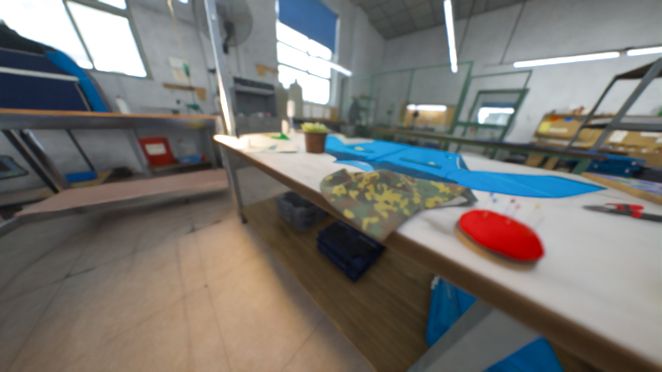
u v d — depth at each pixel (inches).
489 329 6.58
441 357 8.87
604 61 105.55
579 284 4.83
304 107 144.70
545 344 13.89
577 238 7.22
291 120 41.99
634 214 9.58
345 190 10.13
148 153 64.72
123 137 68.43
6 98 40.28
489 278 5.02
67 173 57.22
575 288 4.69
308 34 124.97
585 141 120.34
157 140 65.13
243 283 28.92
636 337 3.45
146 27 63.15
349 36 157.56
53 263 28.23
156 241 36.28
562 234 7.49
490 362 6.90
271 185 73.22
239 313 24.13
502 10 132.52
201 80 83.74
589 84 112.64
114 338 19.47
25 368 16.03
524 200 11.44
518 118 145.33
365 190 10.21
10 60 39.08
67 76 46.59
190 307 24.12
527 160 137.36
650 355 3.14
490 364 6.92
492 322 6.43
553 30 117.15
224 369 18.10
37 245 31.64
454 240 6.79
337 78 164.96
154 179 50.47
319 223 39.35
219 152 83.56
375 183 10.76
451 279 5.86
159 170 82.12
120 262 30.09
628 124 41.63
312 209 36.62
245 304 25.49
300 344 21.14
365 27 165.14
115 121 26.03
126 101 65.78
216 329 21.82
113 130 65.48
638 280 5.01
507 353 6.29
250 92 95.07
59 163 57.17
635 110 102.17
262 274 31.09
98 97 54.57
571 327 3.80
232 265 32.35
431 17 155.64
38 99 44.14
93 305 22.66
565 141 128.57
